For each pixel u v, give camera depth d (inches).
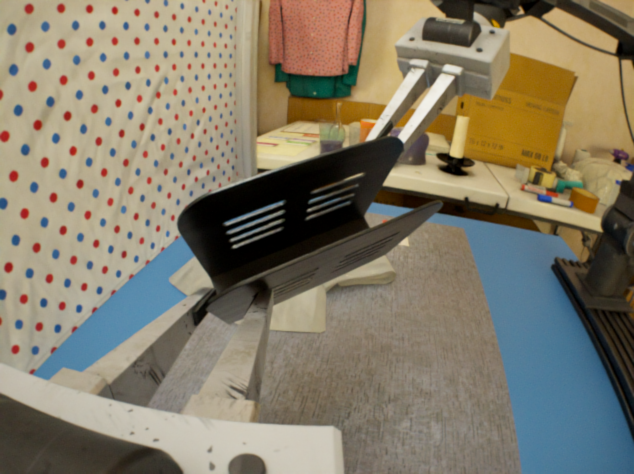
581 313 16.31
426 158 42.31
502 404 11.60
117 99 14.17
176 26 16.83
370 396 12.33
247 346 4.13
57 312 12.30
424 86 10.69
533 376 12.86
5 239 9.06
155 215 19.79
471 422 10.97
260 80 65.91
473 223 28.25
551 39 44.48
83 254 13.93
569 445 9.16
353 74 57.82
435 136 53.60
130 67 14.34
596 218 29.16
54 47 9.19
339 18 51.02
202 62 20.93
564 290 19.06
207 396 2.74
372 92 61.16
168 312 5.13
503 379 12.84
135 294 16.80
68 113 11.26
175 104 19.33
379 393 12.47
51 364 11.25
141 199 18.11
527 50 47.44
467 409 11.56
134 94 15.34
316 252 5.77
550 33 43.96
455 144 35.79
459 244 24.37
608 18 8.85
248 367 3.58
